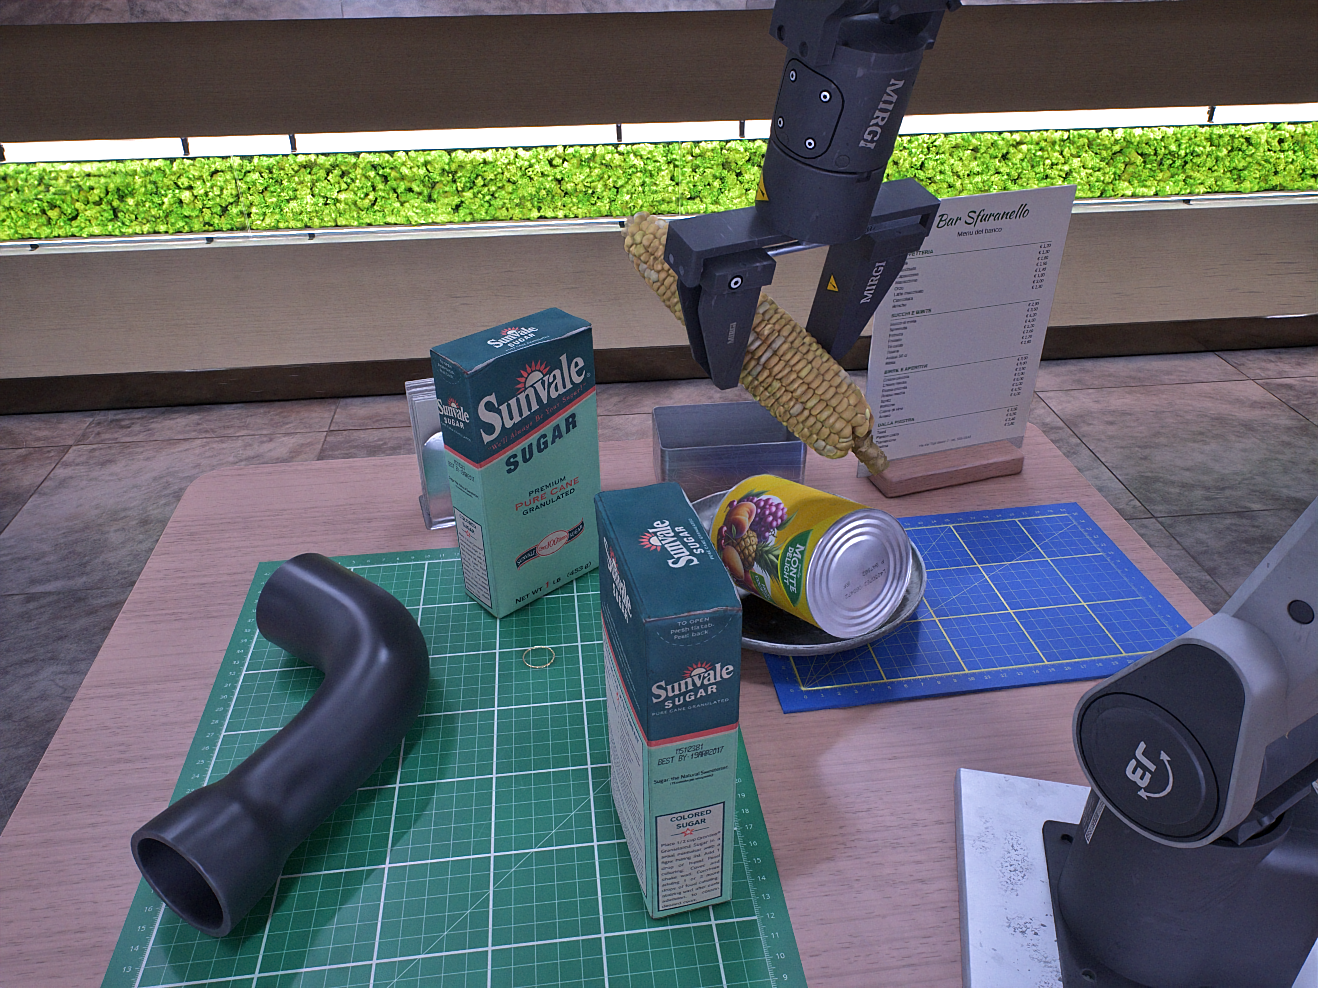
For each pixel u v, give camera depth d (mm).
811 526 553
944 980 428
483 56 2264
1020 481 775
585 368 598
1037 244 706
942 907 458
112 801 514
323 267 2502
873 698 570
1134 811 360
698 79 2358
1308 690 314
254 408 2542
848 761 533
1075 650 603
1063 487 767
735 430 797
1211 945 391
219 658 607
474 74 2295
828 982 428
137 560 1982
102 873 477
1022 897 446
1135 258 2703
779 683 581
